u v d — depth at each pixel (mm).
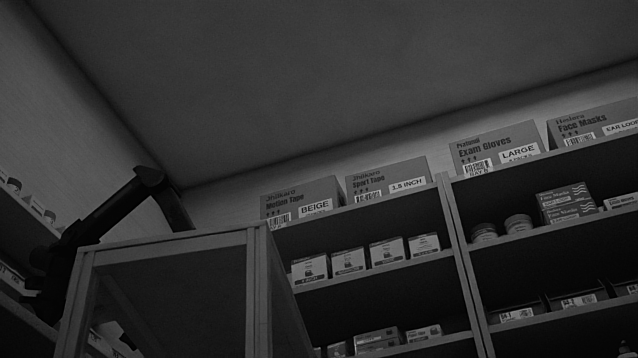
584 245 2462
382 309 2713
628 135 2525
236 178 3799
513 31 3189
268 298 1194
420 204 2755
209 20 3026
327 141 3668
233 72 3261
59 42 3058
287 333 1549
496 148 2766
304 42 3154
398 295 2639
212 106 3418
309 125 3567
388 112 3534
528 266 2544
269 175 3725
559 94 3391
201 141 3602
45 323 1494
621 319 2202
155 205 3546
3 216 2186
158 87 3300
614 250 2501
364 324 2797
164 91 3321
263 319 1157
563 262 2539
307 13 3033
